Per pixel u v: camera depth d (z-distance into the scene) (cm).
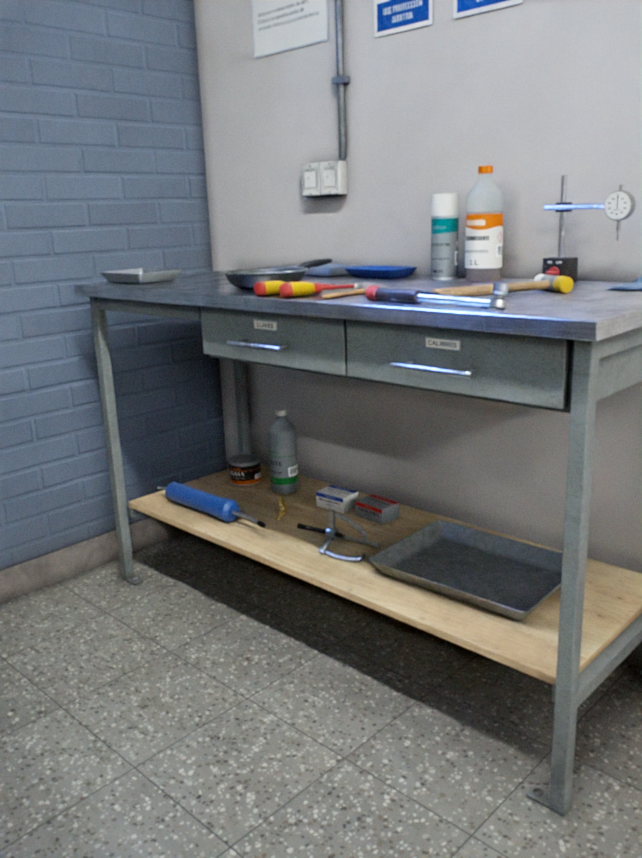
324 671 183.3
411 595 166.7
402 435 216.5
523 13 166.5
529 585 168.6
